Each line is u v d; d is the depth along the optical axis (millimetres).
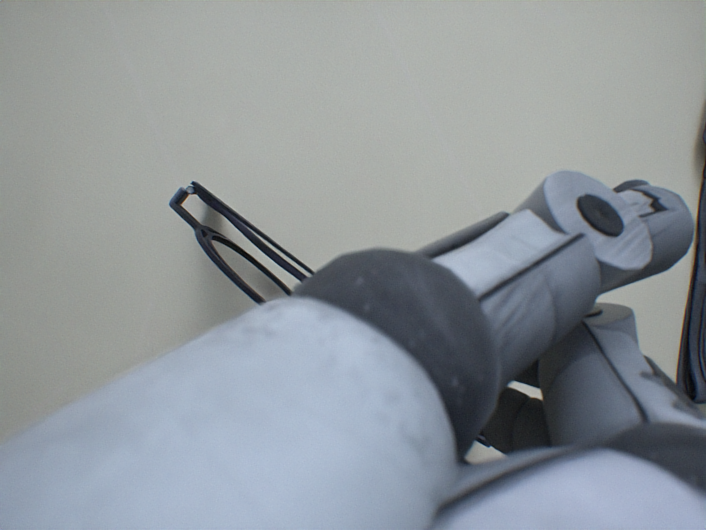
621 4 165
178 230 150
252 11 144
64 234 144
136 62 141
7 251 142
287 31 147
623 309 68
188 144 147
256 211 153
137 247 149
